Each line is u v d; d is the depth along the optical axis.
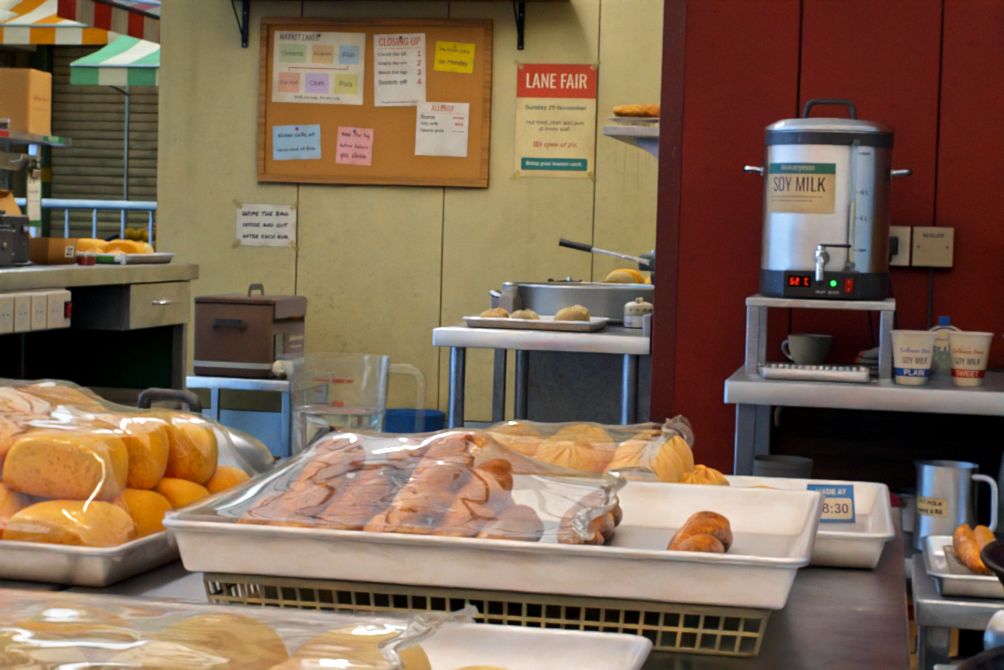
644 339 4.267
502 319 4.416
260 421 7.407
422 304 7.256
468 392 7.238
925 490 3.641
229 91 7.365
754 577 1.479
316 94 7.283
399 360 7.285
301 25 7.283
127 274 5.214
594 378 5.580
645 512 1.879
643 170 7.064
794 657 1.514
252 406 7.410
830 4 4.122
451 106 7.181
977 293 4.091
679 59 4.189
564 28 7.097
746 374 3.757
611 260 7.105
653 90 7.042
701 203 4.197
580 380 5.588
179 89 7.405
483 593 1.536
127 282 5.217
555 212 7.138
